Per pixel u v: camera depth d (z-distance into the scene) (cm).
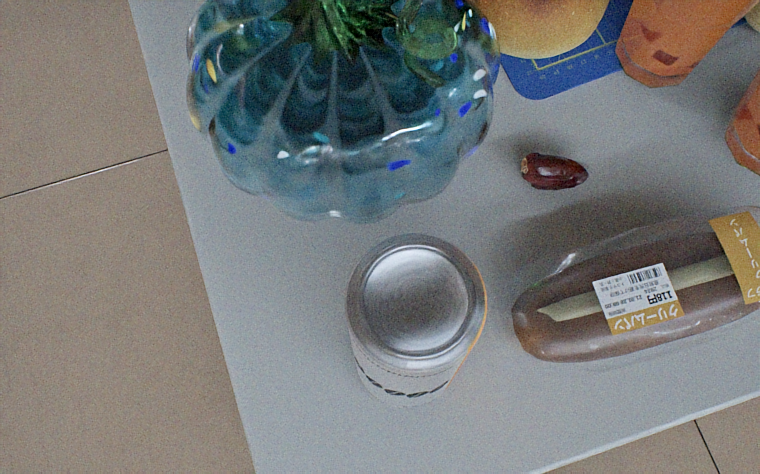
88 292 127.5
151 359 123.8
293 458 45.8
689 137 53.0
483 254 50.1
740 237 45.1
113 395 121.8
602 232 50.6
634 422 46.5
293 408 46.8
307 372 47.5
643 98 54.0
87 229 131.3
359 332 32.6
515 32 50.6
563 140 52.9
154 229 131.3
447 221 50.9
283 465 45.6
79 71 141.8
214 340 124.9
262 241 50.4
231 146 43.0
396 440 46.1
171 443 119.4
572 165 50.2
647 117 53.5
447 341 32.5
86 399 121.6
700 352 48.0
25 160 135.7
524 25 50.2
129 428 120.1
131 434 119.8
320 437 46.2
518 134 53.1
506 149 52.7
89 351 124.2
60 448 119.1
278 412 46.7
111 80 141.1
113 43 143.8
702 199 51.5
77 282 128.1
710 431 120.1
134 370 123.2
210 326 125.6
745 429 120.3
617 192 51.6
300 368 47.6
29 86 140.7
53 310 126.5
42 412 120.9
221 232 50.6
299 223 50.8
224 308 48.9
